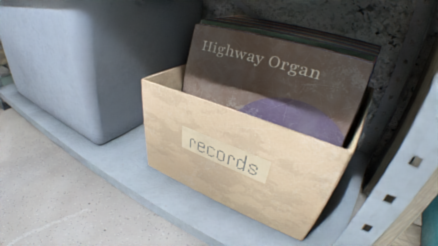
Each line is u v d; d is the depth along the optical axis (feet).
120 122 2.083
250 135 1.246
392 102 1.901
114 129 2.060
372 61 1.206
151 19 1.828
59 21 1.442
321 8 1.935
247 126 1.231
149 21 1.823
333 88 1.281
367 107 1.400
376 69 1.937
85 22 1.416
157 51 2.052
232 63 1.535
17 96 2.678
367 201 0.761
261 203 1.421
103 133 1.975
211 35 1.559
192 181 1.672
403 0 1.574
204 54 1.615
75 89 1.745
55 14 1.432
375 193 0.734
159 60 2.123
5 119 2.790
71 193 1.950
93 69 1.632
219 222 1.491
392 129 2.078
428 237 1.190
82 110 1.845
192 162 1.580
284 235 1.430
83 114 1.869
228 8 2.379
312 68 1.311
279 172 1.252
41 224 1.641
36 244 1.489
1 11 1.970
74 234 1.622
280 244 1.374
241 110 1.578
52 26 1.522
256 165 1.310
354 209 2.019
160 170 1.821
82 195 1.948
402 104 1.938
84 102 1.765
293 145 1.140
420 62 1.711
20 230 1.557
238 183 1.446
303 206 1.267
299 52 1.324
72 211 1.795
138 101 2.149
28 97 2.562
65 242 1.551
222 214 1.546
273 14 2.177
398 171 0.664
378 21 1.746
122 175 1.765
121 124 2.103
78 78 1.645
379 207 0.745
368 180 2.181
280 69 1.399
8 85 2.935
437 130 0.559
